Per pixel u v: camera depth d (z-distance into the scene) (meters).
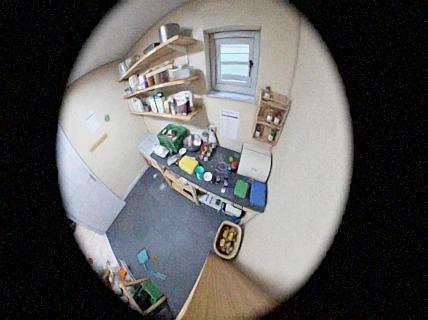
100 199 0.972
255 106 0.714
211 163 1.025
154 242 1.110
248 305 0.089
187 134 1.301
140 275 0.692
